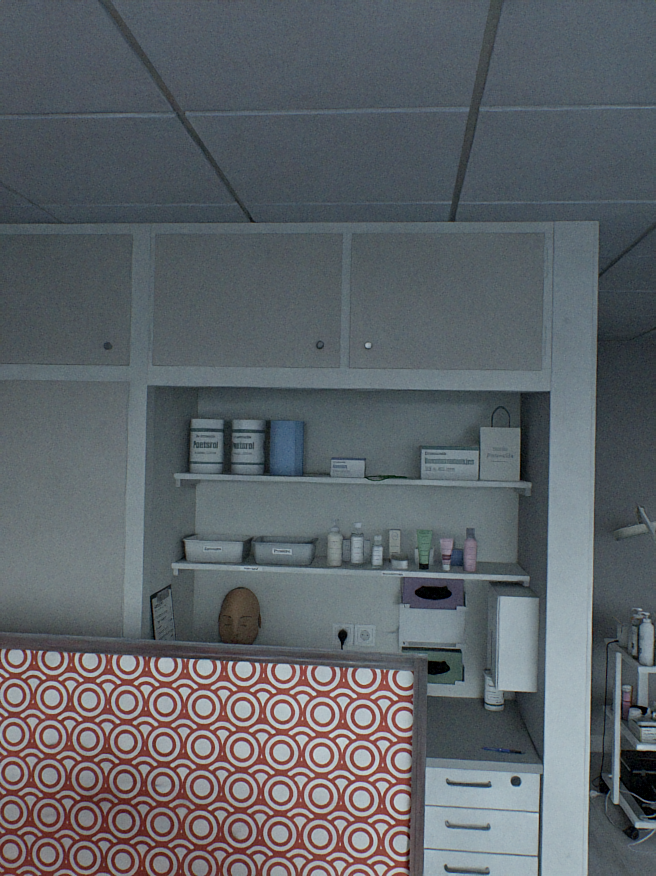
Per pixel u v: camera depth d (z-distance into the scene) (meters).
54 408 2.538
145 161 1.986
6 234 2.561
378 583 3.081
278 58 1.447
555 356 2.412
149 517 2.578
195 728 1.802
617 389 4.935
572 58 1.422
